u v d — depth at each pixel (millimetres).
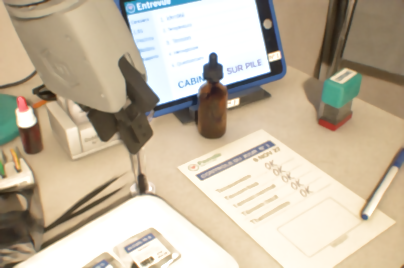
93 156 606
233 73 706
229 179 568
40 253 438
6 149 618
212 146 624
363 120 674
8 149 618
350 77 627
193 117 663
